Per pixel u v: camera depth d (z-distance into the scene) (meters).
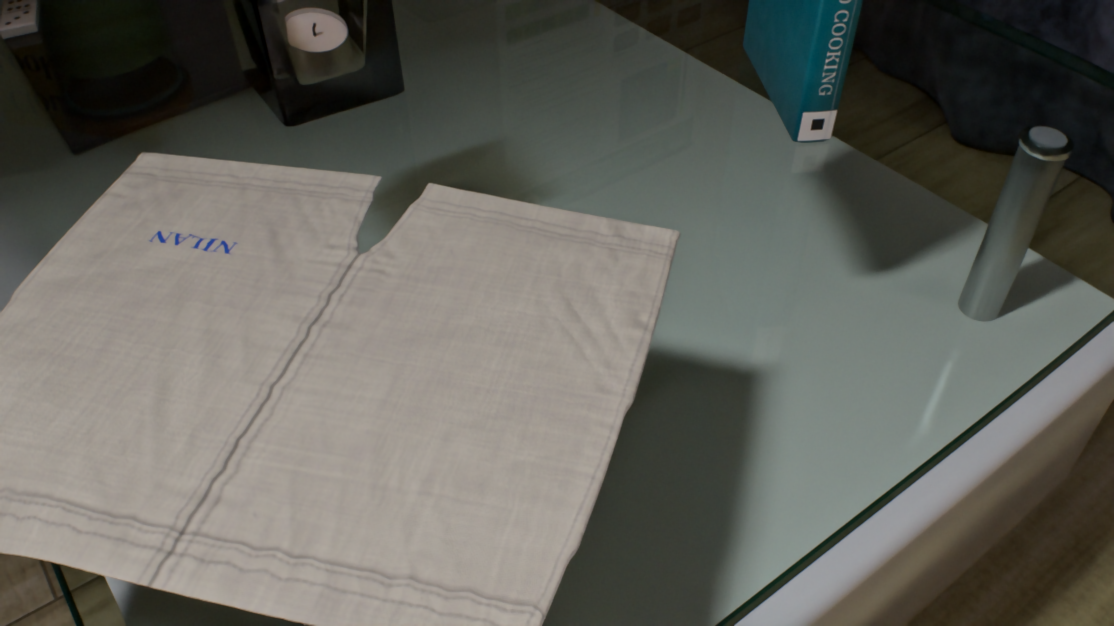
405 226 0.448
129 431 0.357
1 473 0.347
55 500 0.333
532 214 0.454
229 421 0.360
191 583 0.310
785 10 0.499
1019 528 0.827
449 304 0.407
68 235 0.444
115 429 0.358
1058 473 0.685
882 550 0.488
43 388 0.372
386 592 0.307
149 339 0.393
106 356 0.386
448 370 0.378
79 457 0.347
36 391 0.370
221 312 0.405
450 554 0.317
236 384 0.374
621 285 0.416
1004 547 0.813
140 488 0.338
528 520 0.326
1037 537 0.820
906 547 0.499
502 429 0.356
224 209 0.458
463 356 0.384
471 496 0.334
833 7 0.449
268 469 0.344
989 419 0.368
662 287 0.416
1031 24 1.178
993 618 0.765
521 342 0.390
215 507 0.332
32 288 0.417
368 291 0.414
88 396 0.370
